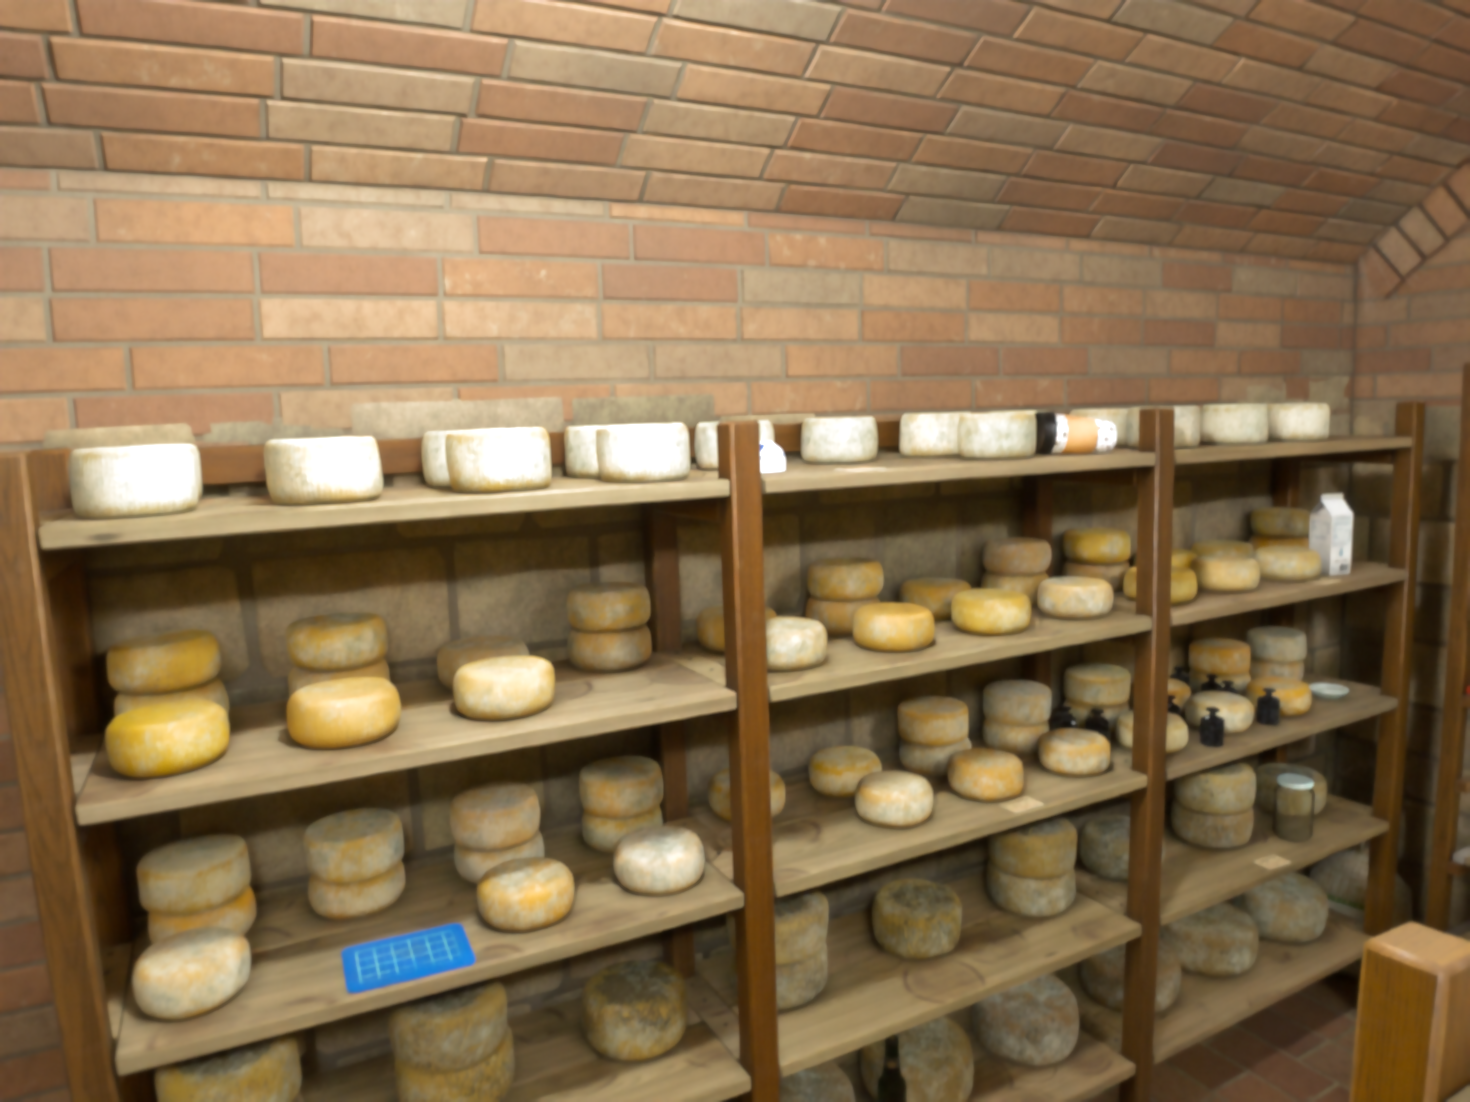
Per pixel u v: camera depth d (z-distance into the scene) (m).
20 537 1.098
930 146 1.925
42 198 1.388
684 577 1.934
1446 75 2.163
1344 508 2.402
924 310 2.144
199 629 1.543
